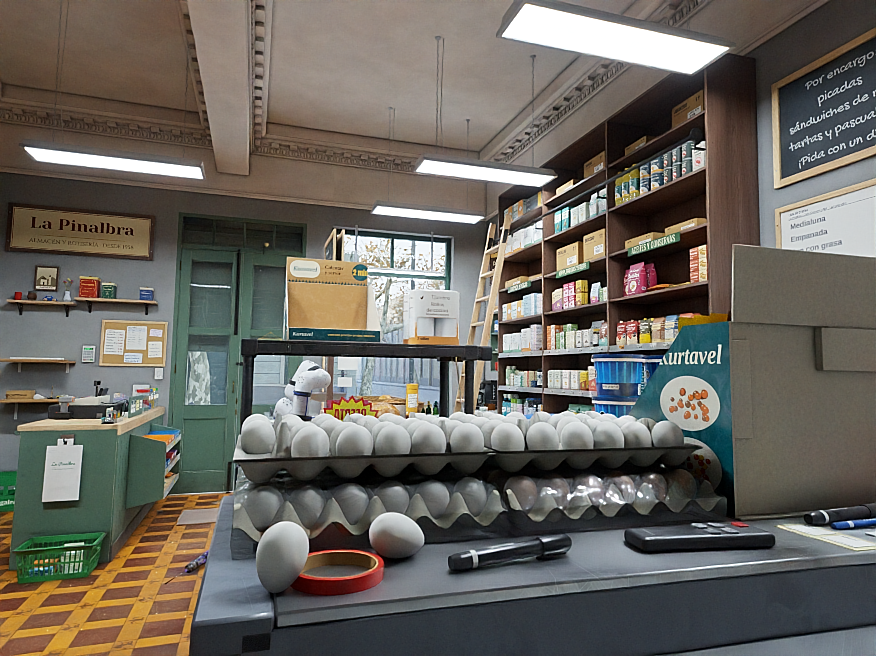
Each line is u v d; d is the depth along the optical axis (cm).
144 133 645.4
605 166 454.9
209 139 665.2
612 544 64.5
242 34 395.9
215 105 501.6
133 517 488.5
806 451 81.2
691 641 56.2
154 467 460.7
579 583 53.1
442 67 498.7
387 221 726.5
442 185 752.7
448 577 53.3
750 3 365.3
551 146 603.4
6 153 608.3
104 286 611.7
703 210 392.7
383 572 54.4
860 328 85.0
